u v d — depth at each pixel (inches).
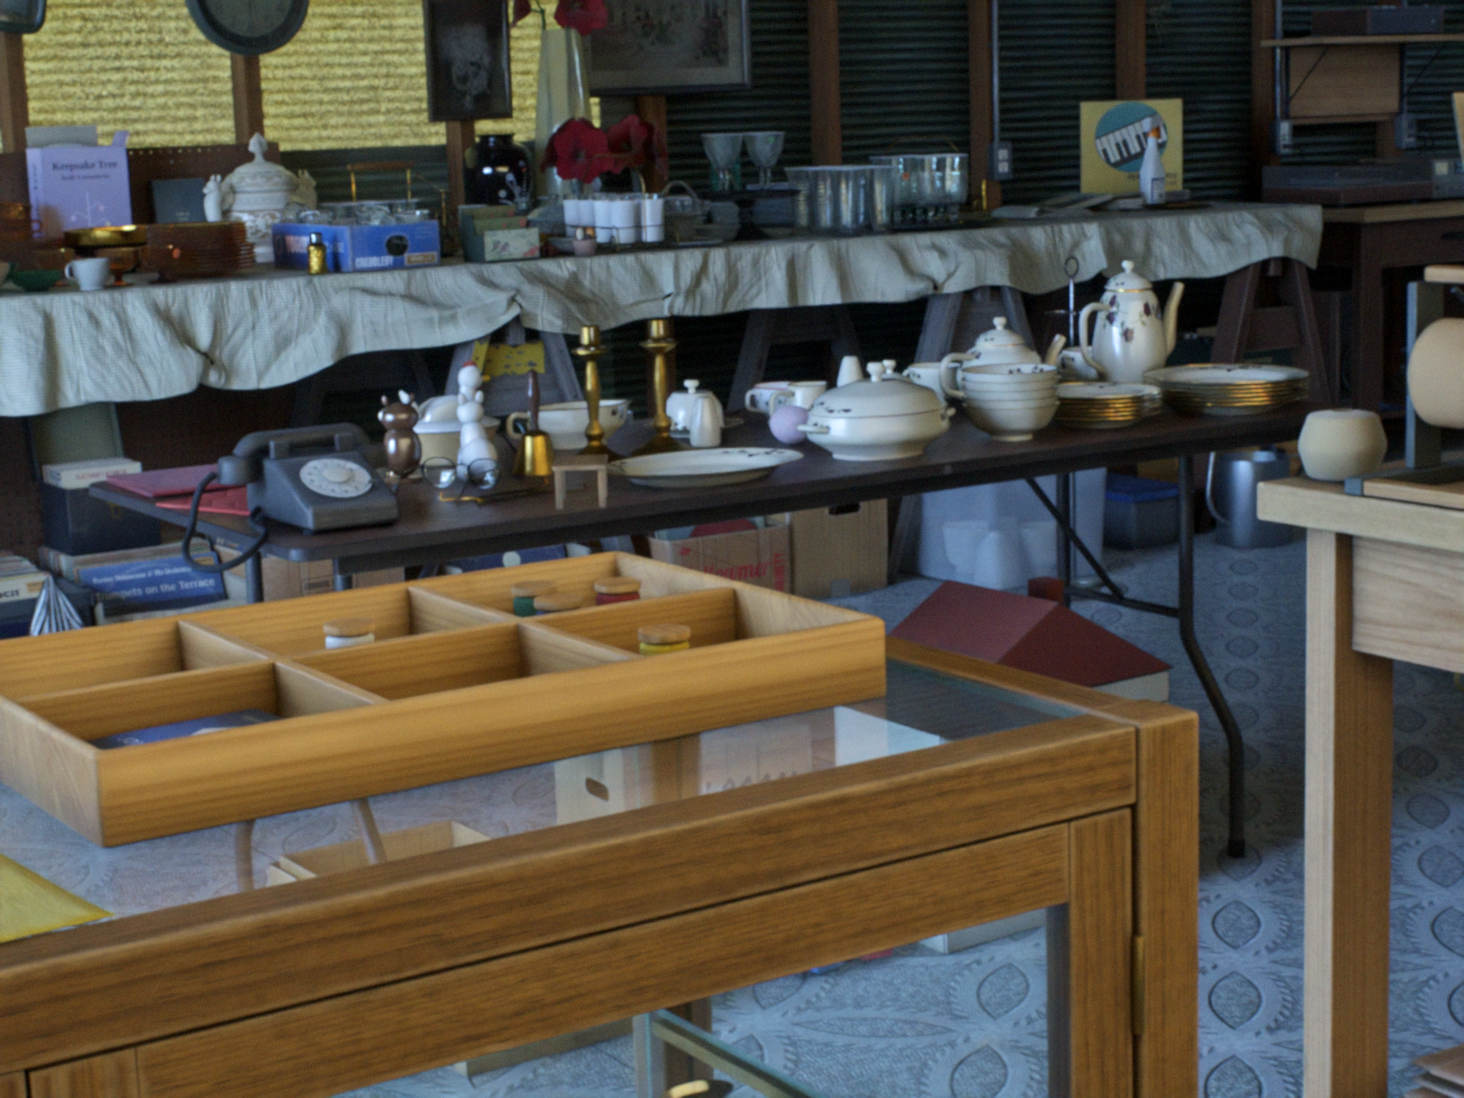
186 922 37.66
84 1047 36.52
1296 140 338.18
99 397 210.56
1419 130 351.40
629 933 41.70
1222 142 330.87
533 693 46.04
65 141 238.77
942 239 257.99
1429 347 93.21
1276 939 145.91
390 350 257.87
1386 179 323.75
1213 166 330.26
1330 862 99.33
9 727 45.38
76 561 215.25
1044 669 146.84
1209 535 278.28
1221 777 180.55
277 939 38.02
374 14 261.81
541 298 228.53
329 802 44.02
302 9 251.65
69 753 42.58
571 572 58.16
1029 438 147.52
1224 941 145.87
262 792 43.28
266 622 54.07
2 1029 35.80
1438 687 205.12
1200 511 279.58
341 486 123.55
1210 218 278.61
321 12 258.48
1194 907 48.80
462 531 122.67
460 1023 40.11
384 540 120.38
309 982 38.42
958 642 148.22
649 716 47.53
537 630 50.88
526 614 55.64
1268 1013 134.31
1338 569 97.31
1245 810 172.12
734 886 42.67
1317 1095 101.56
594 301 235.28
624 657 48.03
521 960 40.59
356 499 122.95
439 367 271.34
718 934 42.72
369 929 38.88
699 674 48.04
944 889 45.40
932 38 302.29
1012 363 150.33
